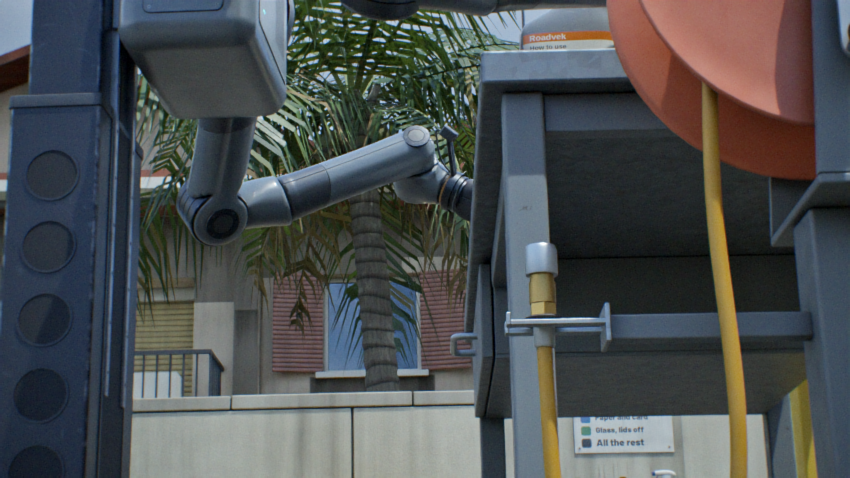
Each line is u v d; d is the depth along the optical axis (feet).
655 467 21.887
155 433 22.095
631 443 21.970
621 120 4.978
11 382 5.862
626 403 7.964
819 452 3.949
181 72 6.383
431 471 21.901
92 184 6.063
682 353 6.817
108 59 6.366
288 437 22.057
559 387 7.508
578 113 4.986
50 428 5.803
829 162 3.823
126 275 6.433
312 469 21.927
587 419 22.070
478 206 6.176
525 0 5.590
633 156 5.628
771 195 4.377
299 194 7.857
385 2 5.398
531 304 4.025
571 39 6.016
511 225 4.856
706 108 4.003
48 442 5.789
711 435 22.006
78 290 5.946
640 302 6.883
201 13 6.098
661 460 21.914
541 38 6.027
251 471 21.929
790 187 4.383
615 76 4.922
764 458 21.910
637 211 6.284
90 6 6.327
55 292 5.945
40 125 6.145
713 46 4.007
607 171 5.786
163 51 6.172
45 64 6.267
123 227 6.431
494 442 8.279
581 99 5.000
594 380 7.351
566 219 6.373
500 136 5.394
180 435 22.083
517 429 4.678
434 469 21.909
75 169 6.084
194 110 6.801
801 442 9.459
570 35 6.021
